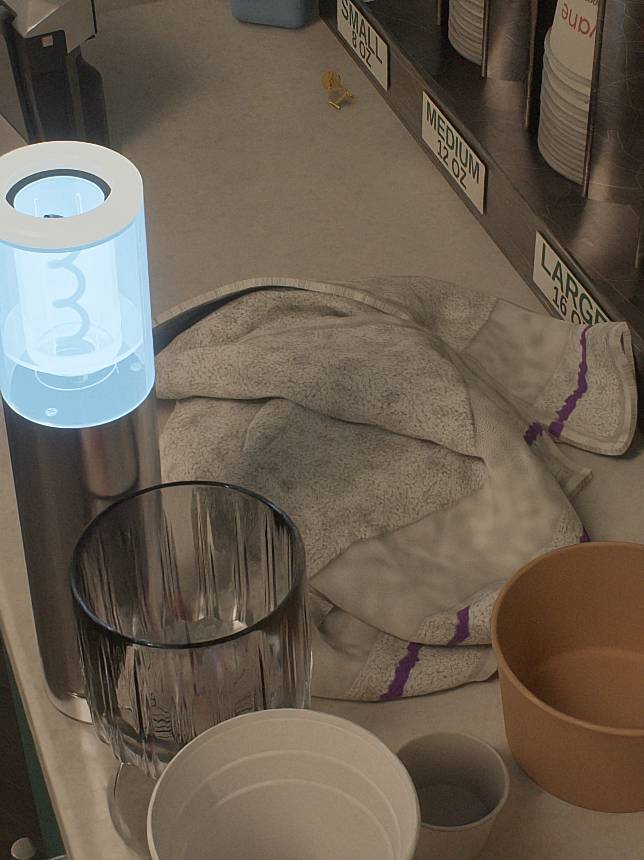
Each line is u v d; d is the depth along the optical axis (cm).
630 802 62.8
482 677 67.5
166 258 91.0
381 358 73.4
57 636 63.9
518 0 100.1
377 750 52.4
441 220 93.2
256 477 69.1
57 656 64.8
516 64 102.8
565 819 63.2
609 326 78.5
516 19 100.9
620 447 76.7
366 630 69.4
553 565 66.0
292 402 73.8
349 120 101.3
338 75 102.9
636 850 62.2
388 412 71.6
